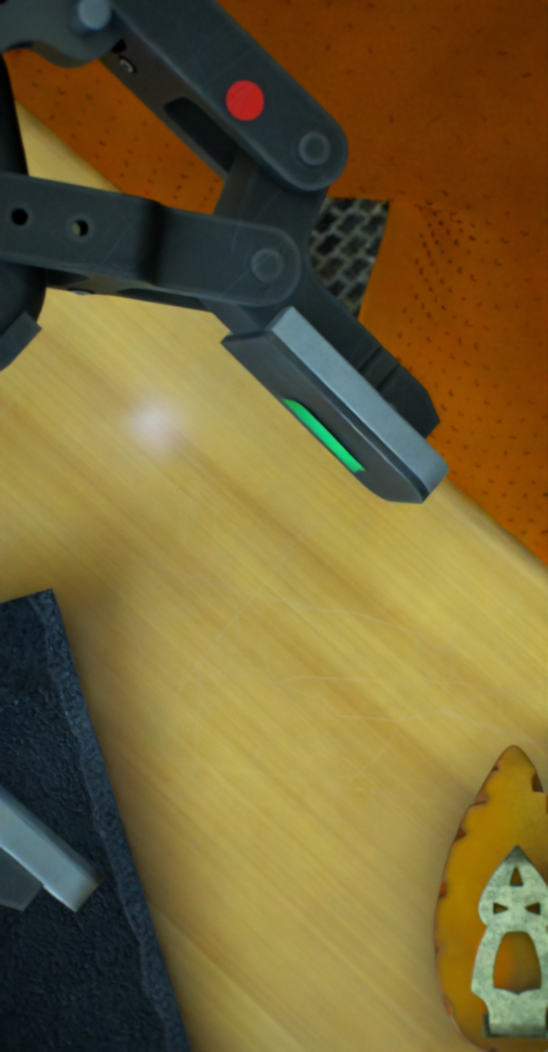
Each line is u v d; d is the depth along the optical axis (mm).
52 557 414
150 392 421
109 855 397
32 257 339
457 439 880
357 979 395
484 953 382
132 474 417
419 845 400
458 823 401
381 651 408
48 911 395
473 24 740
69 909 395
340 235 1218
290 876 400
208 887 400
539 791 394
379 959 396
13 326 345
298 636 409
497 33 738
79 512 416
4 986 391
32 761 401
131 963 393
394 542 413
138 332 424
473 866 389
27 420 421
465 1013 384
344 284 1211
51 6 351
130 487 417
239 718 406
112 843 398
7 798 347
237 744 405
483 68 736
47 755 402
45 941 394
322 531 414
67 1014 391
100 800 399
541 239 754
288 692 407
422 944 396
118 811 399
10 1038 388
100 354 423
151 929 394
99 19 346
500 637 408
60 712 403
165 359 422
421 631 409
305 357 359
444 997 385
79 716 403
